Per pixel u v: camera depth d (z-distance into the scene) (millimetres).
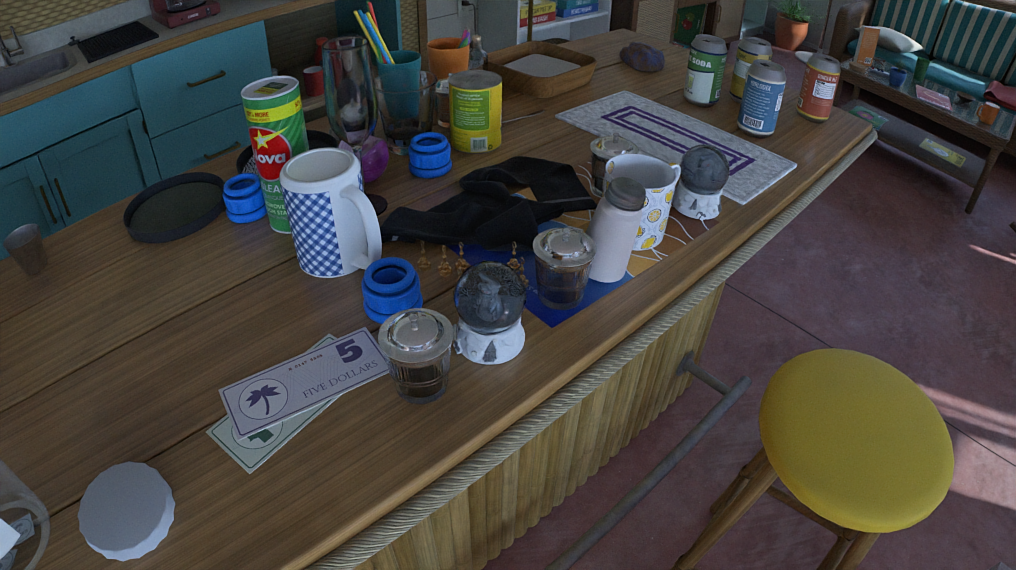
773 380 878
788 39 4328
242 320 588
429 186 788
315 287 629
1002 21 2994
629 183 581
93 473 433
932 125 3439
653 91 1063
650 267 659
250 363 543
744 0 3954
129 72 1514
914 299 2011
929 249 2274
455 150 866
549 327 586
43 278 638
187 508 419
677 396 1684
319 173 586
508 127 927
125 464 428
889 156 2974
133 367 532
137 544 374
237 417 492
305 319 591
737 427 1592
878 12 3576
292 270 651
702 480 1464
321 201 578
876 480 712
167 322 583
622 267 622
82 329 570
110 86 1491
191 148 1779
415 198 766
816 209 2483
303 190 569
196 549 392
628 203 568
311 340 569
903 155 3004
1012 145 2867
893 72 2596
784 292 2040
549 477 1263
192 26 1616
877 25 3614
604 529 1157
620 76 1118
